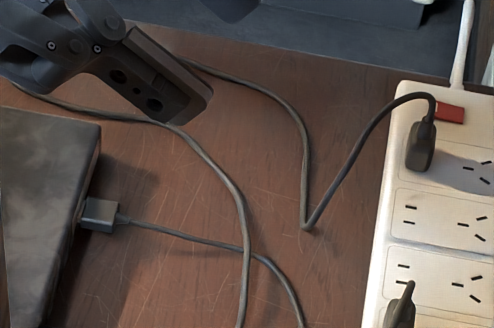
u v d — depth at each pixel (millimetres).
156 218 929
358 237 934
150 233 921
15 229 875
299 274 910
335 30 1848
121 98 994
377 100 1014
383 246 892
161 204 937
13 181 899
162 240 918
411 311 821
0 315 499
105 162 956
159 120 492
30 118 933
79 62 458
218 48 1033
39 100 986
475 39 1813
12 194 892
